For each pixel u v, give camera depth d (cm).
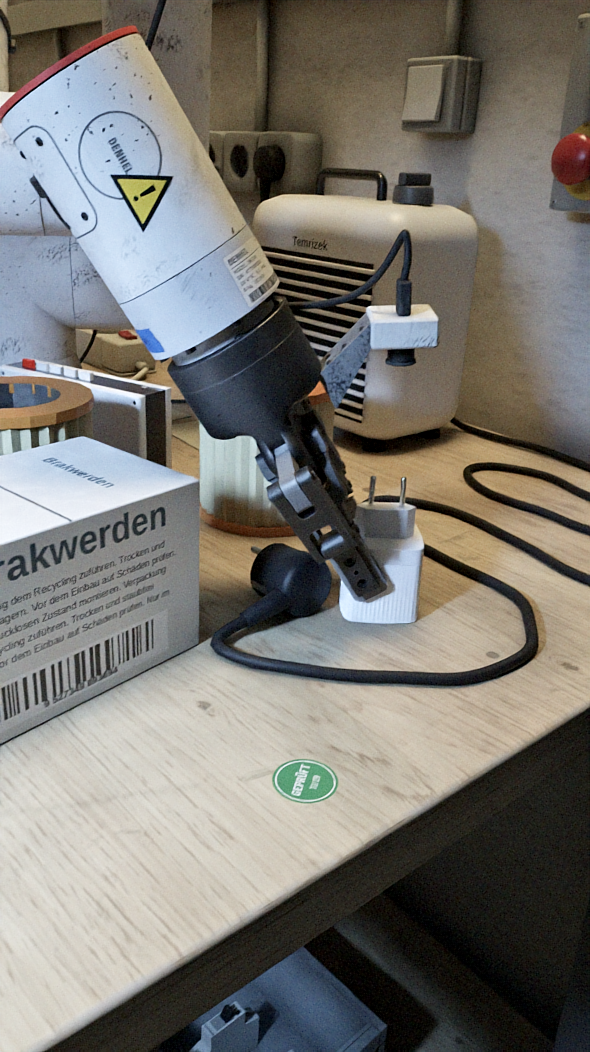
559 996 101.7
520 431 88.2
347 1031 87.8
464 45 83.4
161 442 67.3
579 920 96.6
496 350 88.3
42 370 70.0
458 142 86.4
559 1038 90.0
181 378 44.9
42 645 39.7
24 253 74.7
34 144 39.4
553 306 82.1
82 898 31.7
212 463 62.6
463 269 78.5
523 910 103.1
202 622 50.7
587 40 68.9
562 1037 89.6
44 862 33.2
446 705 44.0
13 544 36.8
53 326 78.8
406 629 51.0
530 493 73.5
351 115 96.5
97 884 32.3
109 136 38.6
